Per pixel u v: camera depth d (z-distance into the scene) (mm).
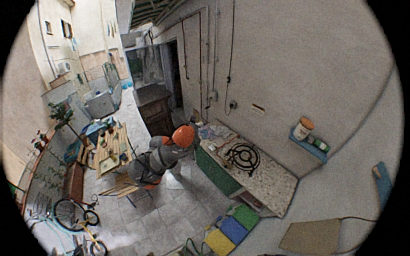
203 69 1287
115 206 974
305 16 230
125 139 1327
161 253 573
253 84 833
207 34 910
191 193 1351
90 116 2886
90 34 2895
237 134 1265
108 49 4359
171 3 916
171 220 992
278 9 330
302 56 398
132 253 464
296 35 355
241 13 543
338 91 273
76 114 1924
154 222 931
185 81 1818
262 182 746
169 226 916
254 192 685
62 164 784
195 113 1973
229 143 1153
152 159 484
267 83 718
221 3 590
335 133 345
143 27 2636
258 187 715
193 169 1699
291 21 322
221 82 1145
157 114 1621
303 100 518
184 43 1270
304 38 324
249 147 996
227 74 1021
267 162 908
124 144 1233
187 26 1092
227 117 1324
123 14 1969
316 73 367
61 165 804
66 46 1642
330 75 289
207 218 1037
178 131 501
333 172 282
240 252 408
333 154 366
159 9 1052
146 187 470
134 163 479
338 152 316
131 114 3145
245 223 683
